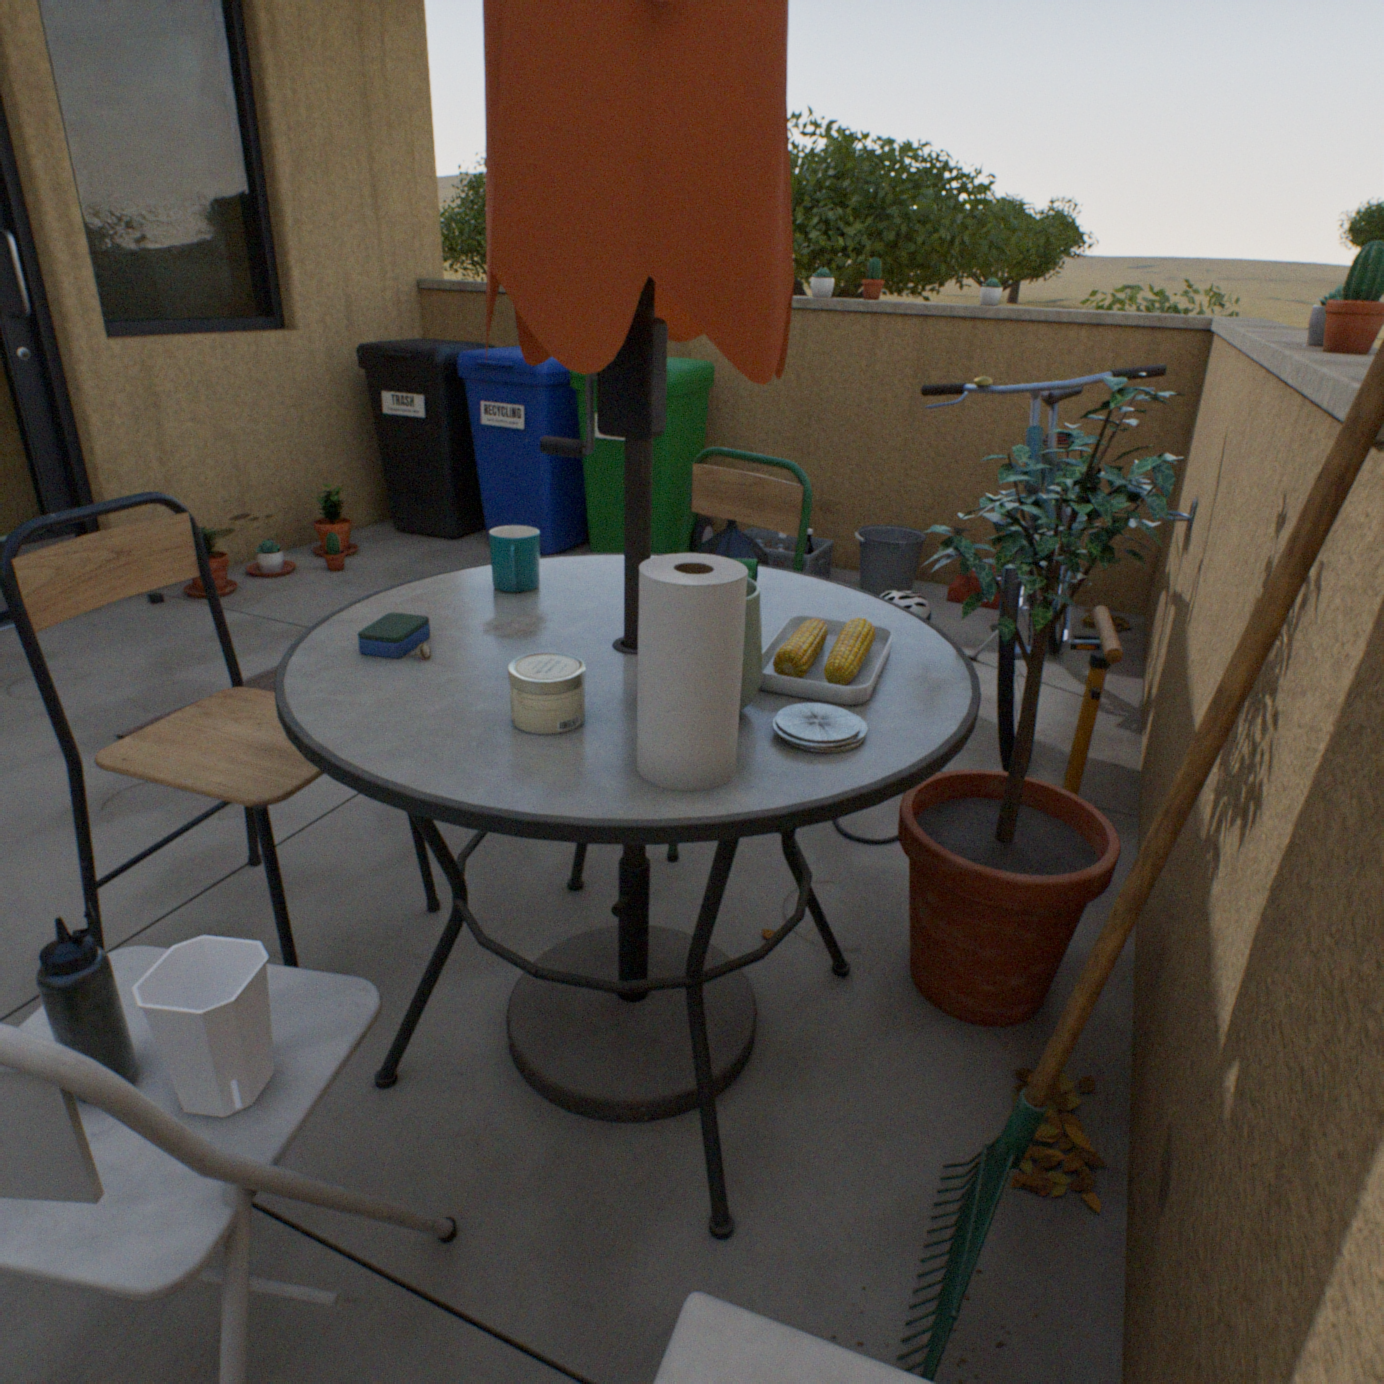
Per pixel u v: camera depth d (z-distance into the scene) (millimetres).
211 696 1779
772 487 2197
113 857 2063
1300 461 1276
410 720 1127
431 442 4288
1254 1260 754
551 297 1024
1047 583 1390
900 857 2175
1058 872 1593
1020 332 3666
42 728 2603
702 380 3932
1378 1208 552
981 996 1654
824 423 4110
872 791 1014
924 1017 1705
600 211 980
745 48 956
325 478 4391
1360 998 650
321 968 1765
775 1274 1257
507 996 1716
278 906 1497
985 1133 1477
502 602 1532
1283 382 1569
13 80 2926
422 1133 1440
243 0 3626
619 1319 1195
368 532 4590
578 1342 1168
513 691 1101
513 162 1014
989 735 2779
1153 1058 1417
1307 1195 670
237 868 2044
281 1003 1056
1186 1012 1243
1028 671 1526
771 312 1069
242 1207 831
